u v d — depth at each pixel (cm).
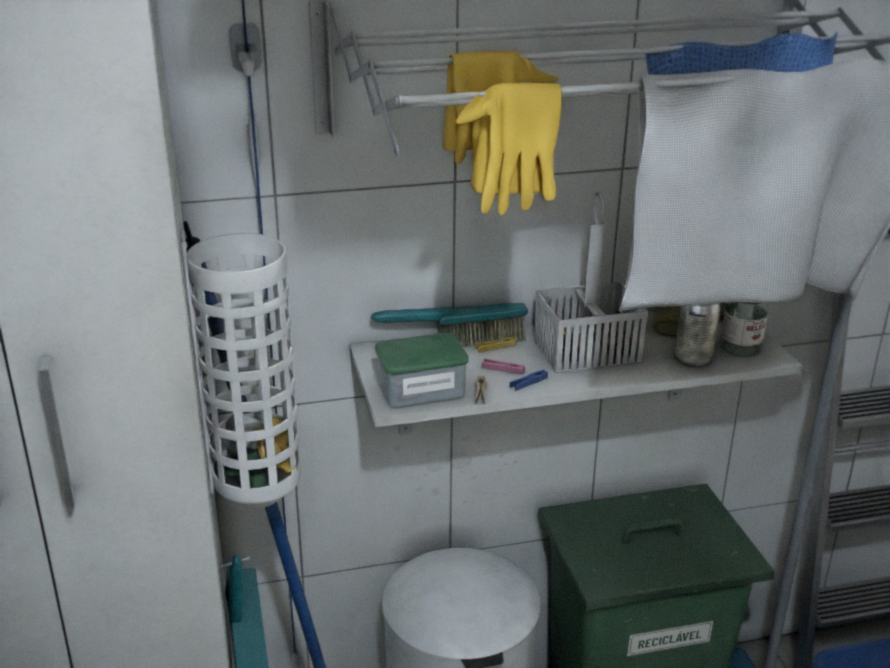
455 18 166.3
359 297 185.1
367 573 214.7
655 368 182.0
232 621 168.3
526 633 193.0
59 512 139.4
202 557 148.3
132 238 124.5
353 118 169.9
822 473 215.5
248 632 167.0
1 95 113.8
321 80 165.5
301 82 165.2
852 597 231.2
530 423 206.9
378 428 198.9
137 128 118.8
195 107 163.1
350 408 195.3
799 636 231.5
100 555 144.1
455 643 188.9
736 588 200.5
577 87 122.7
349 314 186.2
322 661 191.3
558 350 178.5
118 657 153.0
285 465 153.3
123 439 136.7
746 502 230.8
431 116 172.8
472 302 191.0
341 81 166.6
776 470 228.5
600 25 153.2
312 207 175.3
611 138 182.4
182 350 132.8
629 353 185.3
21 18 110.8
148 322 129.9
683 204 129.9
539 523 219.5
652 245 132.0
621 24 153.9
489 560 207.5
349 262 181.5
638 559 201.0
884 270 210.0
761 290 138.8
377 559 213.6
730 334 184.8
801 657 231.7
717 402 215.7
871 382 223.4
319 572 211.5
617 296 190.4
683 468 221.9
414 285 186.6
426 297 188.3
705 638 205.7
